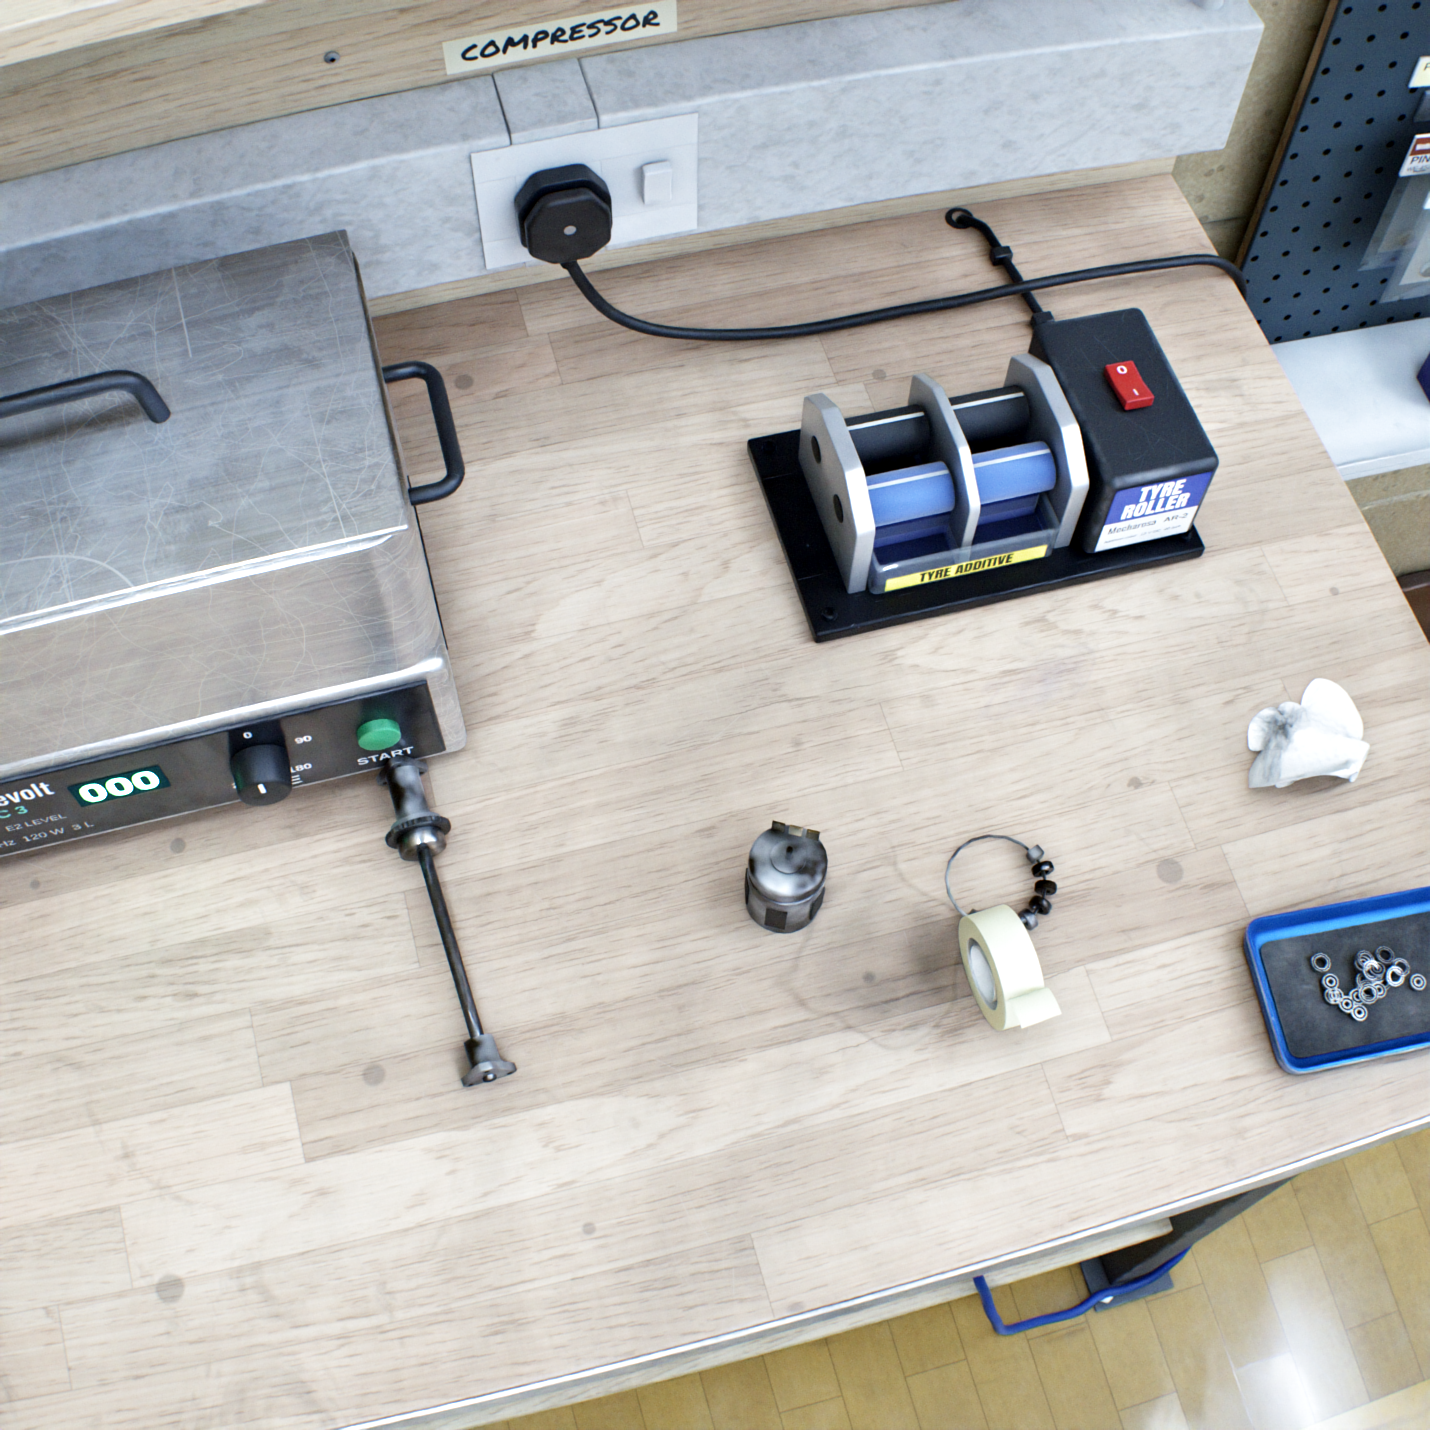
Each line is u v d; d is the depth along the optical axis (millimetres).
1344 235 1143
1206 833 834
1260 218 1107
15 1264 722
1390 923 809
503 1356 712
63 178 803
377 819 829
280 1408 698
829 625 874
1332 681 876
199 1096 762
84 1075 765
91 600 643
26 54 558
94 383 653
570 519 913
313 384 693
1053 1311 1541
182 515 661
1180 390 866
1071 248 1014
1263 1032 786
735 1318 722
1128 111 914
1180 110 923
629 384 957
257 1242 732
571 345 969
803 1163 755
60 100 772
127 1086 763
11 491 666
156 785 773
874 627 879
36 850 817
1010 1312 1541
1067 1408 1498
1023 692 869
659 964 798
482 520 912
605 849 824
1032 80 875
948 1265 734
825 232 1015
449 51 819
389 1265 729
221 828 825
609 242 903
